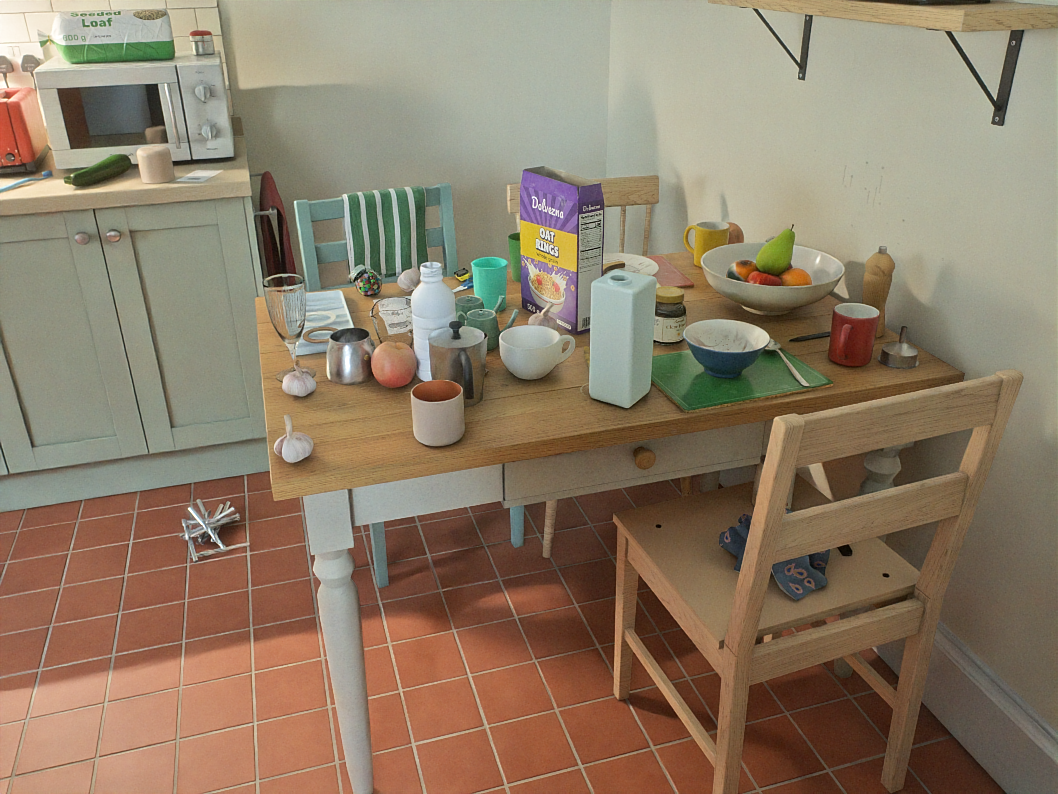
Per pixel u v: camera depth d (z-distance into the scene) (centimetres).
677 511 174.7
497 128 307.3
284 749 180.8
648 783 172.6
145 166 225.3
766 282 180.3
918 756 177.7
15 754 180.3
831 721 185.9
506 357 157.2
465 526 249.4
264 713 189.3
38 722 187.7
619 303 141.3
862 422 122.4
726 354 151.7
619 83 302.8
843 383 157.2
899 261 180.6
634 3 282.9
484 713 188.7
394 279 238.1
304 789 172.2
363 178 301.4
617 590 180.3
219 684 196.9
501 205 319.3
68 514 256.6
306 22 276.4
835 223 199.1
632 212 307.3
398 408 150.4
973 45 154.8
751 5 183.1
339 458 135.9
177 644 208.3
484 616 215.9
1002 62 149.4
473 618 215.3
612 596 222.2
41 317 233.0
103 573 232.3
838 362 163.7
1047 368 149.2
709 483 247.0
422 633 210.8
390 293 200.0
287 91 283.1
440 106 298.7
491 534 245.9
